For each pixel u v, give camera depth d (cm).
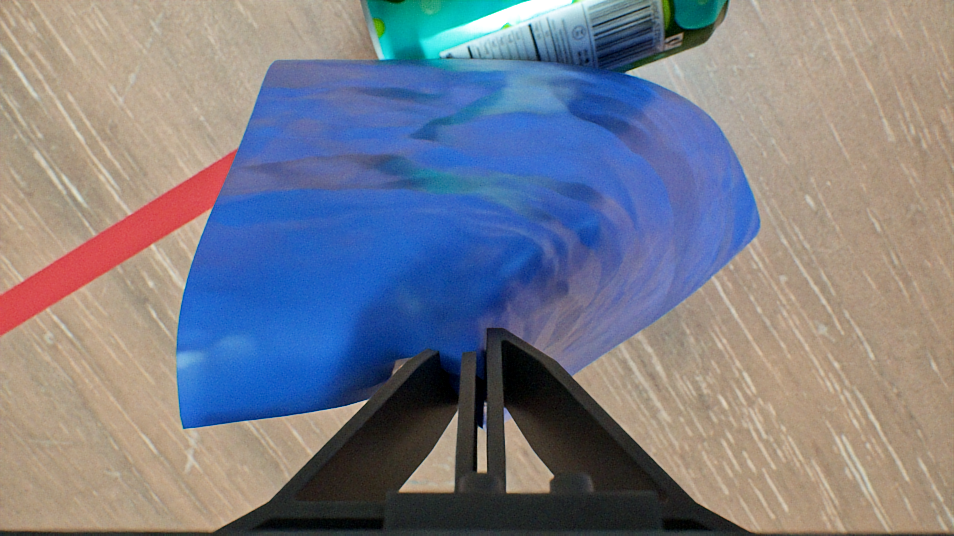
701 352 32.1
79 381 33.1
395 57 22.5
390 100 18.2
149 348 32.5
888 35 28.0
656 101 21.8
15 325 32.3
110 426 33.8
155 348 32.5
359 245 12.8
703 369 32.3
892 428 33.0
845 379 32.4
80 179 30.3
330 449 9.7
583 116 18.9
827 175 29.7
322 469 9.5
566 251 14.3
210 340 11.9
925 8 27.7
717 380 32.5
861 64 28.4
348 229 13.2
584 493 6.0
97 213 30.7
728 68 28.5
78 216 30.8
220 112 29.4
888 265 30.8
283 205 14.0
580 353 23.5
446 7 21.7
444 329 11.4
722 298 31.3
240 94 29.1
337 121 17.1
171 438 33.9
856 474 33.8
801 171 29.6
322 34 28.4
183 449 34.1
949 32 27.9
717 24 23.4
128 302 31.9
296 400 11.8
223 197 14.3
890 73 28.4
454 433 33.5
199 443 33.9
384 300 11.9
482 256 12.4
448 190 14.4
